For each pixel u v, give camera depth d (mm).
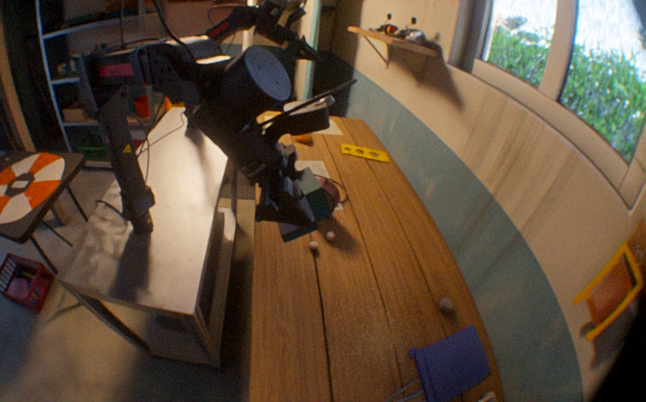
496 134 419
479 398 197
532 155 304
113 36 1777
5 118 1984
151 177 796
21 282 1055
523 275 280
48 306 1022
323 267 536
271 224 644
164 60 233
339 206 708
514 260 319
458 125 569
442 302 409
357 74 1354
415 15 721
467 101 523
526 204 313
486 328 336
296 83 1763
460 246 521
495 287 356
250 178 293
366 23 1174
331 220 662
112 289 457
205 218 667
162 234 607
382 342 374
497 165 416
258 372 340
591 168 138
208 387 864
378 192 768
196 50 245
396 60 911
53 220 1595
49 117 2861
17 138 1098
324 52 1879
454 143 589
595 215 118
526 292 256
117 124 428
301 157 917
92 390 707
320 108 244
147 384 823
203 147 967
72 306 1078
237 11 621
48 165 1019
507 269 334
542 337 159
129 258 533
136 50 264
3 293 883
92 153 2243
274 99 214
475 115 495
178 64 236
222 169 856
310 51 607
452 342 333
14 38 1678
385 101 1033
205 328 576
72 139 2664
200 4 1667
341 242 598
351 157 939
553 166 242
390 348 360
